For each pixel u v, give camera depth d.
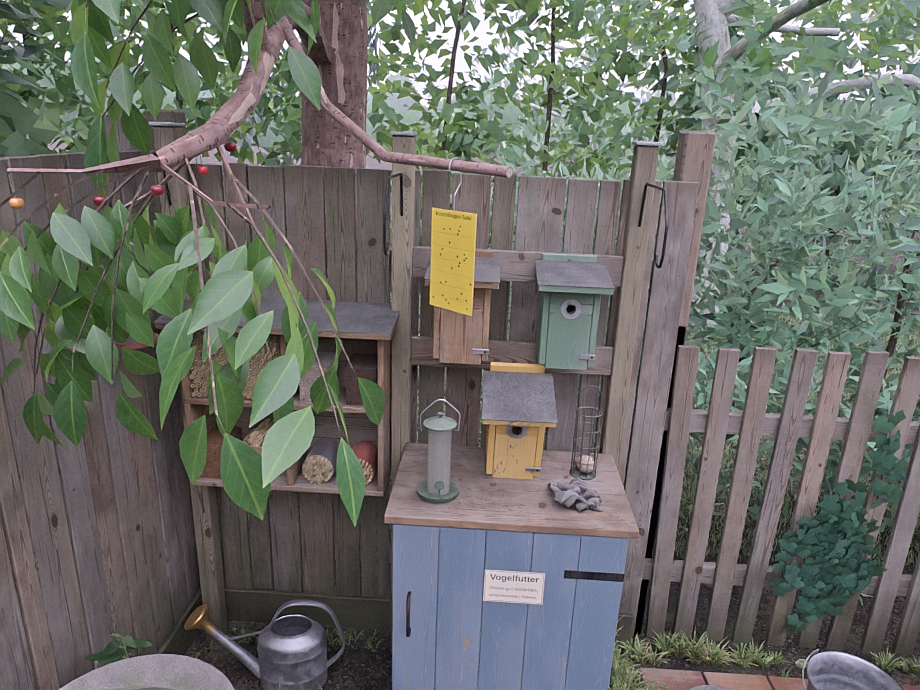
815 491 2.214
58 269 1.085
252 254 1.245
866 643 2.390
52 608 1.608
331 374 1.231
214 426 2.166
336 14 2.251
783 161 2.349
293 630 2.277
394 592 1.773
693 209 1.947
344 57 2.297
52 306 1.252
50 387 1.208
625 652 2.367
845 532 2.219
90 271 1.240
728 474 3.764
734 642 2.495
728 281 2.516
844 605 2.348
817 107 2.479
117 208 1.125
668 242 1.981
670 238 1.977
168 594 2.212
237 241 2.048
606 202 1.956
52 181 1.527
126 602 1.946
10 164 1.389
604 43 9.607
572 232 1.985
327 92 2.321
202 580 2.307
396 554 1.735
